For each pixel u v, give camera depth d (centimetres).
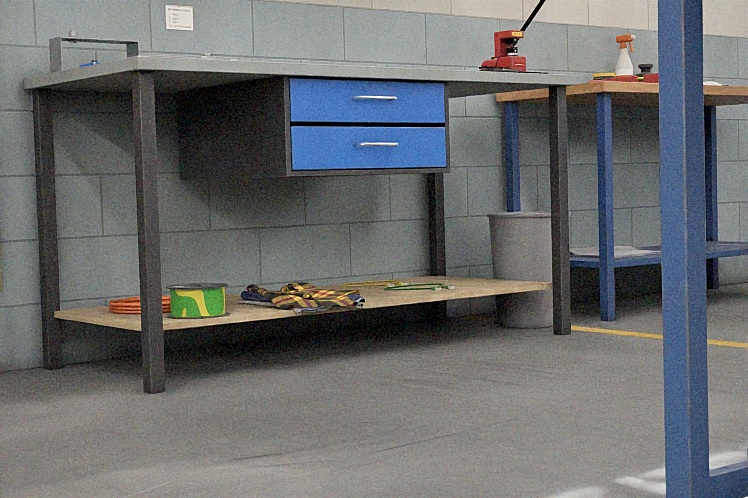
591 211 551.7
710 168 591.3
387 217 480.5
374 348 417.2
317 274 460.7
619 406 301.2
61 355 391.7
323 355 403.9
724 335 425.9
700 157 155.6
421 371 364.4
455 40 500.0
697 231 155.6
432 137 398.2
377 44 475.6
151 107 336.5
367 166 382.3
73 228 400.9
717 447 253.8
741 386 324.6
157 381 339.5
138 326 346.7
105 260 408.1
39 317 394.6
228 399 326.3
